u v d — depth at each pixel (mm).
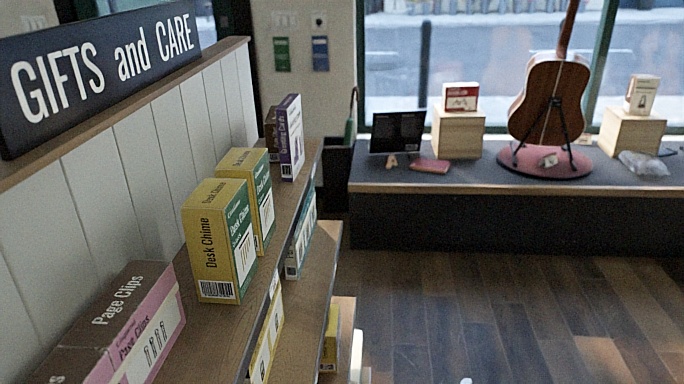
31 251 496
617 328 2090
